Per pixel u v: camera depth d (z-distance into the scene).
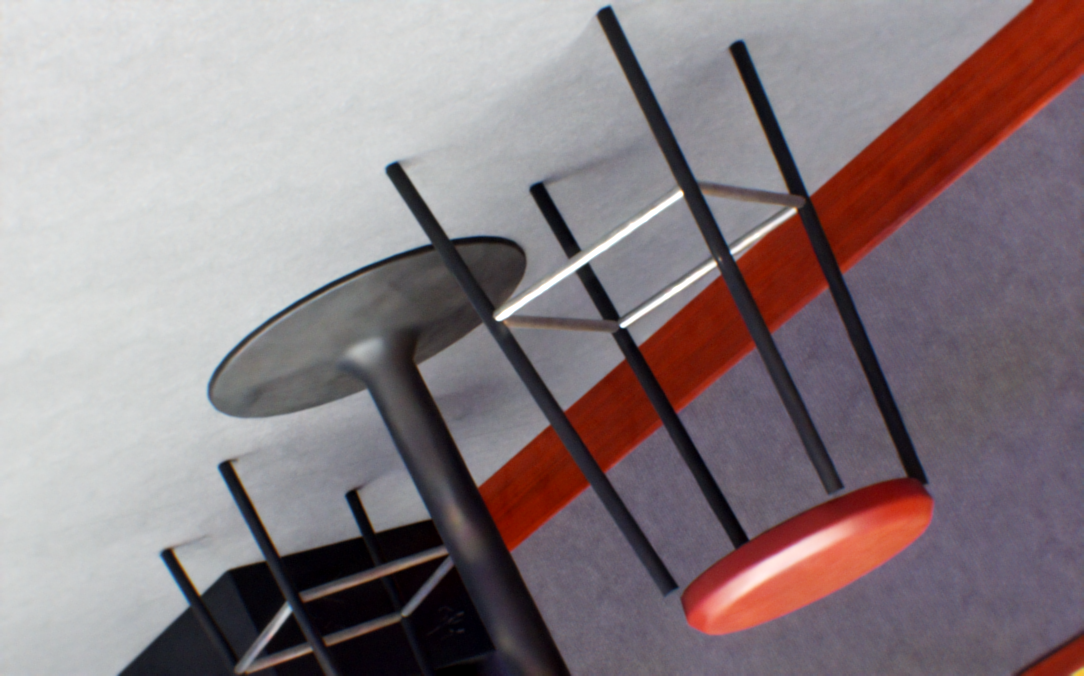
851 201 4.843
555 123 4.053
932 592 4.858
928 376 4.789
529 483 5.558
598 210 4.478
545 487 5.526
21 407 4.117
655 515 5.325
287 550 5.461
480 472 5.578
